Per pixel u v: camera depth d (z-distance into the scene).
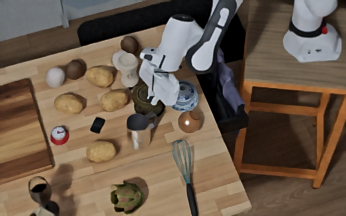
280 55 2.621
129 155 2.371
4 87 2.496
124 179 2.321
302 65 2.595
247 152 3.396
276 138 3.435
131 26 3.824
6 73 2.567
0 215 2.259
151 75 2.288
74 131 2.426
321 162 3.048
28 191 2.304
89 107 2.479
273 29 2.689
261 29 2.690
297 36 2.545
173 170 2.336
